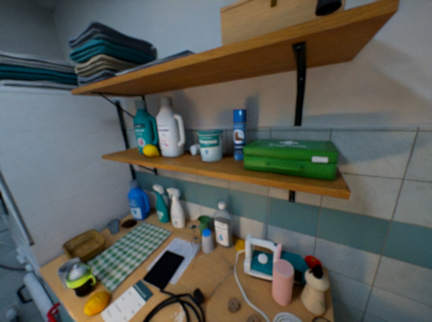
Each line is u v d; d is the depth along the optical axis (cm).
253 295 59.3
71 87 88.4
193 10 66.3
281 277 52.5
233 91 67.4
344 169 55.3
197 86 74.2
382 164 50.1
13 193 68.1
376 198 53.2
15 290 112.8
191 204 98.9
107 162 100.0
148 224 101.0
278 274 53.0
